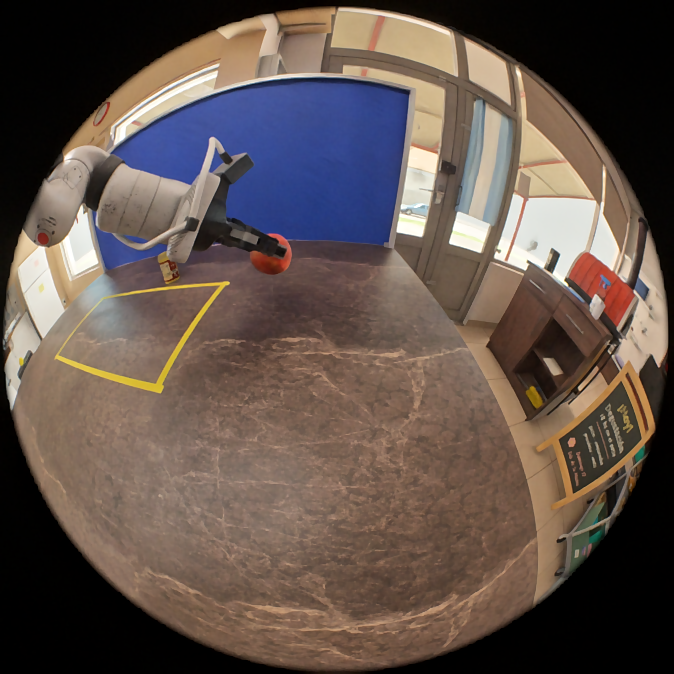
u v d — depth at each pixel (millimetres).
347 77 271
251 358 294
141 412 193
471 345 1487
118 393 200
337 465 193
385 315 402
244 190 592
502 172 753
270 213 678
